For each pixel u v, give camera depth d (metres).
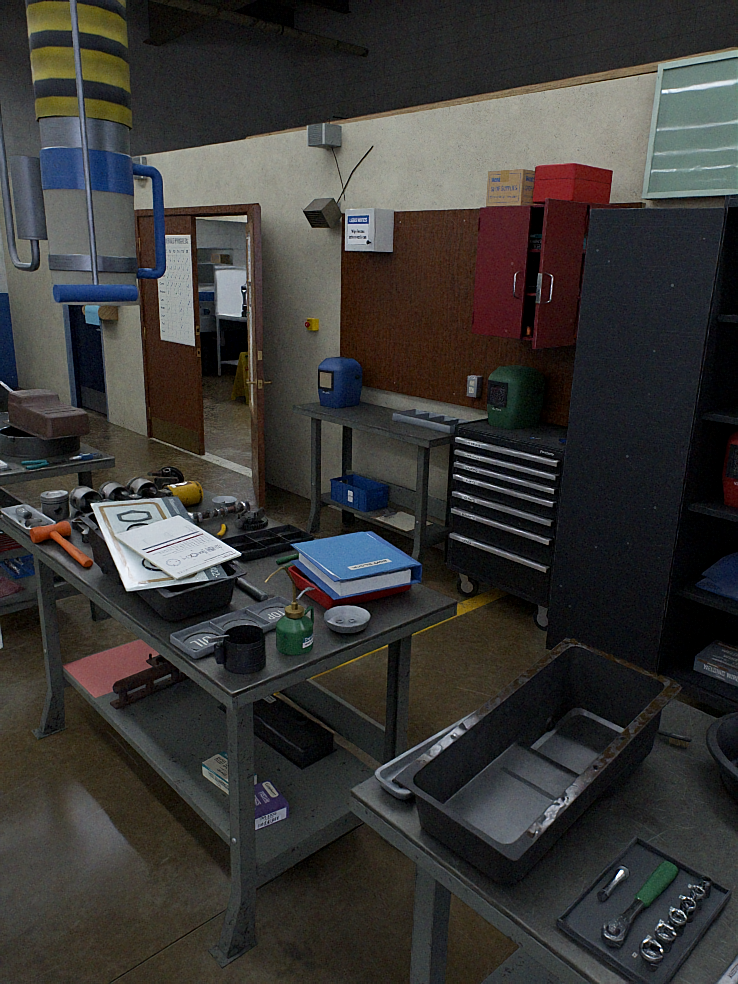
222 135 11.240
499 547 3.848
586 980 1.036
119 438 7.484
